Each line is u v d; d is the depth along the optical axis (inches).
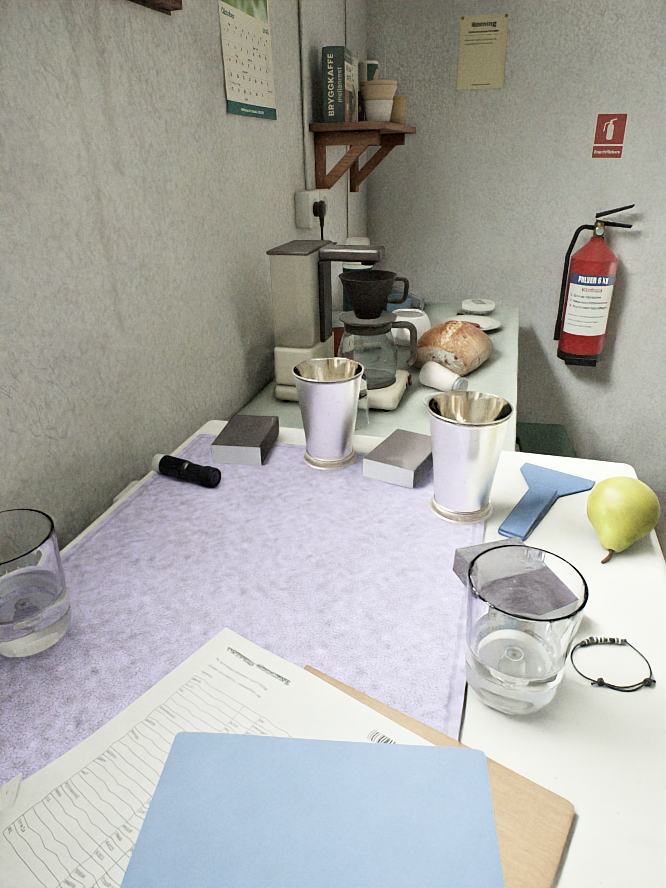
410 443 29.95
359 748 15.57
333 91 57.00
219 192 42.44
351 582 22.01
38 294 26.99
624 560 22.95
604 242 74.16
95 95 28.93
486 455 23.70
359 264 64.02
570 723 16.46
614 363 84.12
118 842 13.50
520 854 13.13
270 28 47.31
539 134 74.40
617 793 14.54
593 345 78.09
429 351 54.68
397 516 25.90
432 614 20.37
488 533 24.85
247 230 47.64
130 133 31.96
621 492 22.76
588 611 20.48
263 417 33.27
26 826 13.81
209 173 40.74
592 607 20.65
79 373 30.33
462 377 50.34
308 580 22.18
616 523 22.74
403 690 17.51
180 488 28.52
